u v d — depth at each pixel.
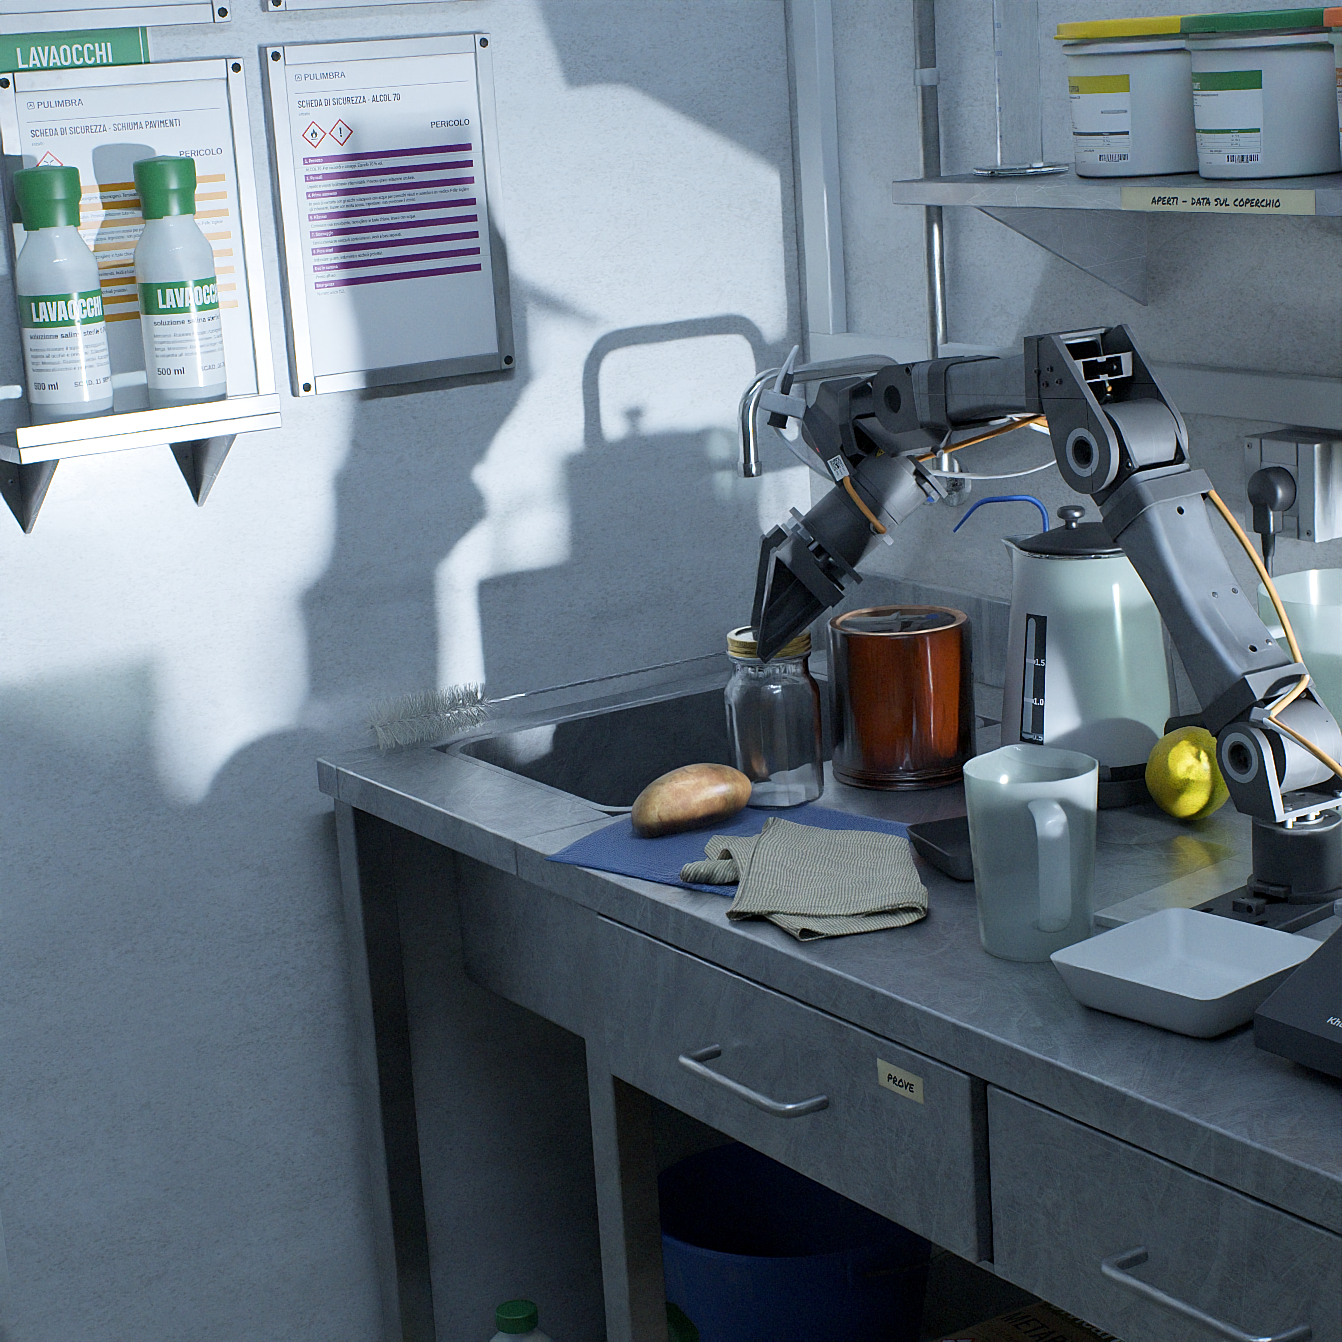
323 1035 2.791
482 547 2.802
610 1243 2.369
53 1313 2.676
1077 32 2.254
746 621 2.997
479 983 2.696
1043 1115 1.818
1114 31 2.230
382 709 2.692
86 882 2.624
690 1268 2.680
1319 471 2.319
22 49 2.460
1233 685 2.014
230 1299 2.780
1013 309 2.681
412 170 2.683
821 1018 2.020
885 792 2.432
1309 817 2.011
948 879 2.179
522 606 2.839
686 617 2.953
